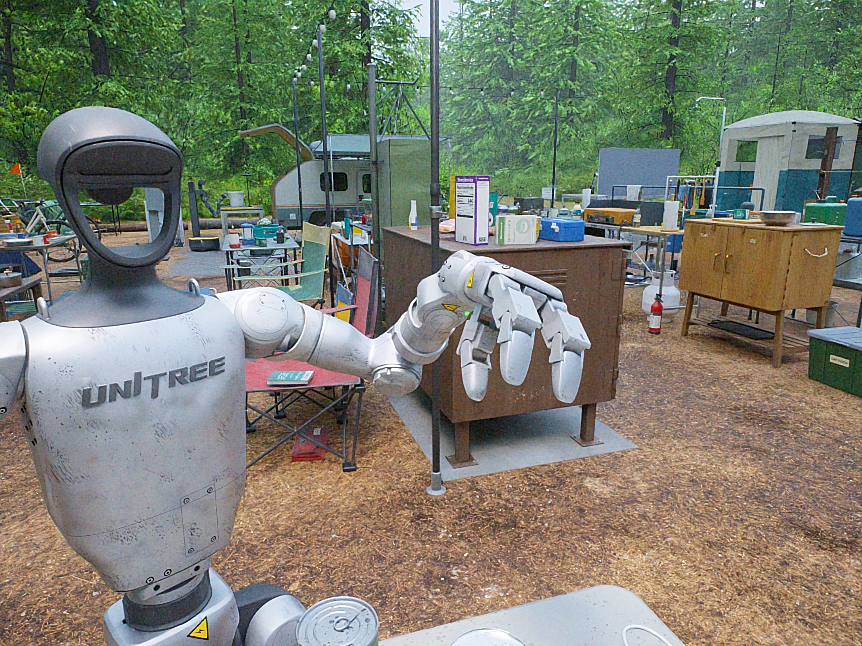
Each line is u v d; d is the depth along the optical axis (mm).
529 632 665
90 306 546
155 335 560
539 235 2659
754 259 3809
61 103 16046
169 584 635
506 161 36047
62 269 7840
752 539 2025
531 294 501
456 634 662
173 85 20543
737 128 8232
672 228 4681
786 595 1753
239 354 630
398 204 3497
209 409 593
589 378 2620
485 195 2376
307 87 20729
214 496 627
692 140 21119
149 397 548
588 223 5628
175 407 565
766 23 31934
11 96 15484
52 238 5560
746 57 35750
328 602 562
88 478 533
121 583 581
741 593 1763
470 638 519
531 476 2461
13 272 4608
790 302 3755
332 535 2059
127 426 537
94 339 528
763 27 33087
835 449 2688
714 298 4303
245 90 17224
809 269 3738
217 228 14965
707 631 1616
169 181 555
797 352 3879
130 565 578
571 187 26558
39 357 504
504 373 442
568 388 471
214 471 619
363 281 2835
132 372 540
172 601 638
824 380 3529
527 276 499
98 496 542
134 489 559
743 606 1709
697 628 1627
